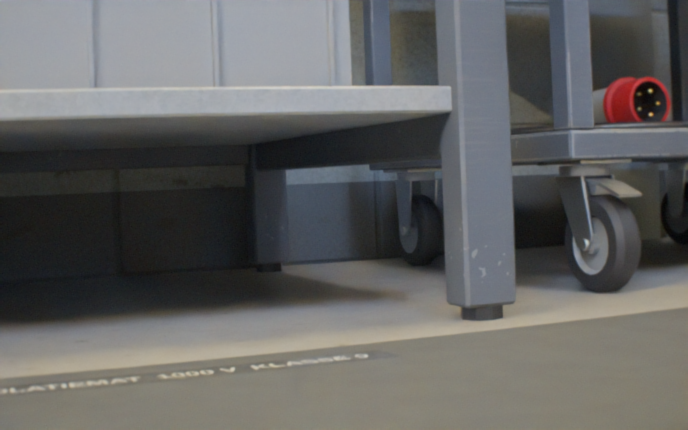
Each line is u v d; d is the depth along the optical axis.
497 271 0.870
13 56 0.864
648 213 1.765
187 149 1.387
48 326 0.933
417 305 0.995
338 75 0.978
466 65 0.857
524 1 1.671
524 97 1.672
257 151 1.402
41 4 0.872
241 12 0.941
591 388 0.560
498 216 0.870
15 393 0.602
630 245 0.987
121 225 1.427
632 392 0.544
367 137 1.050
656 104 1.210
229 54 0.937
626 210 1.002
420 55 1.600
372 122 0.986
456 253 0.873
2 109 0.730
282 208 1.429
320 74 0.971
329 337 0.814
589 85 1.000
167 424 0.516
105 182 1.419
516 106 1.667
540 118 1.685
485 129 0.864
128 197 1.431
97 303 1.111
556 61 1.007
